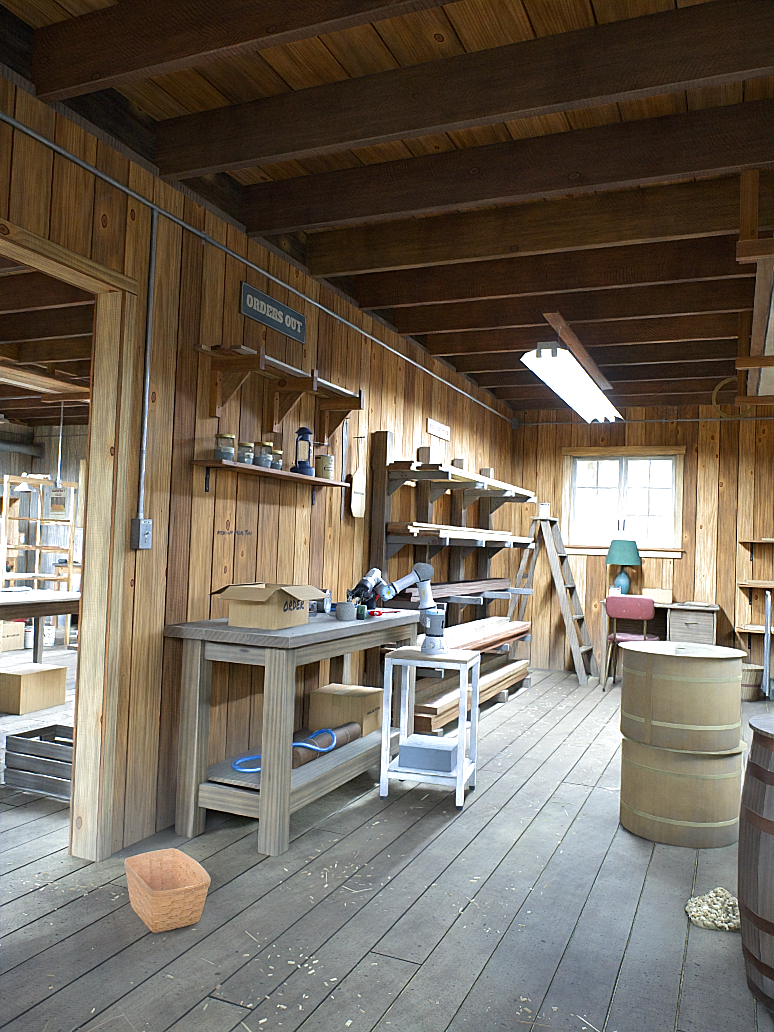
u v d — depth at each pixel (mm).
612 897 2779
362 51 2666
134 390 3047
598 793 3972
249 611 3236
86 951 2284
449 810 3635
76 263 2742
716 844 3273
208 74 2831
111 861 2924
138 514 3064
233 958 2280
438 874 2921
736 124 2879
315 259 4251
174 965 2230
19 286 5106
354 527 4839
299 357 4187
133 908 2525
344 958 2303
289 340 4090
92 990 2090
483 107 2619
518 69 2577
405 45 2625
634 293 4779
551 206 3758
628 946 2434
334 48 2655
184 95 2973
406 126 2726
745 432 7391
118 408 2957
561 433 8066
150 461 3140
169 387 3235
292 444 4141
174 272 3246
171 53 2368
